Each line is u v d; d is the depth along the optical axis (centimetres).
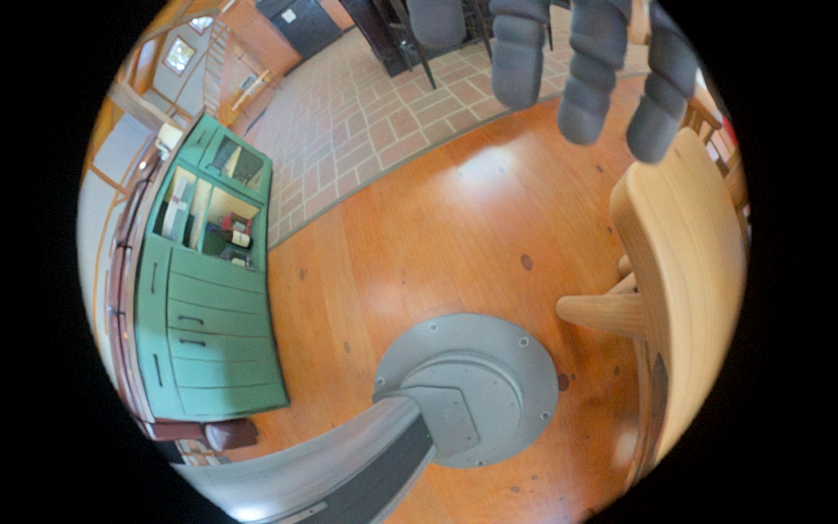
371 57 142.1
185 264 46.4
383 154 88.6
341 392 60.8
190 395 23.3
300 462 11.8
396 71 109.0
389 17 70.3
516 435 33.8
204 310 47.9
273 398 54.5
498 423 31.3
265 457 10.6
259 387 52.3
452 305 58.5
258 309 73.4
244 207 96.2
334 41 252.0
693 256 6.4
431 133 82.4
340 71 155.7
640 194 11.3
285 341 77.9
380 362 55.7
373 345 63.1
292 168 118.7
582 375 36.4
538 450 30.8
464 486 31.9
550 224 54.5
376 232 76.5
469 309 56.3
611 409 25.9
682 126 19.1
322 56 225.4
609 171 49.6
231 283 65.6
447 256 63.9
